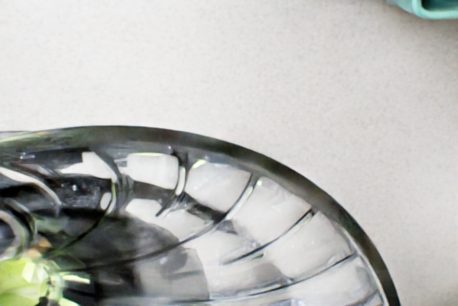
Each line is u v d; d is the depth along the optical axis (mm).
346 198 362
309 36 309
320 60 316
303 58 314
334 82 324
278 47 309
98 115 311
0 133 168
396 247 386
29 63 293
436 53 325
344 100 330
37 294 271
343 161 349
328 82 323
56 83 300
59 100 304
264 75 315
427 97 337
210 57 306
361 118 337
